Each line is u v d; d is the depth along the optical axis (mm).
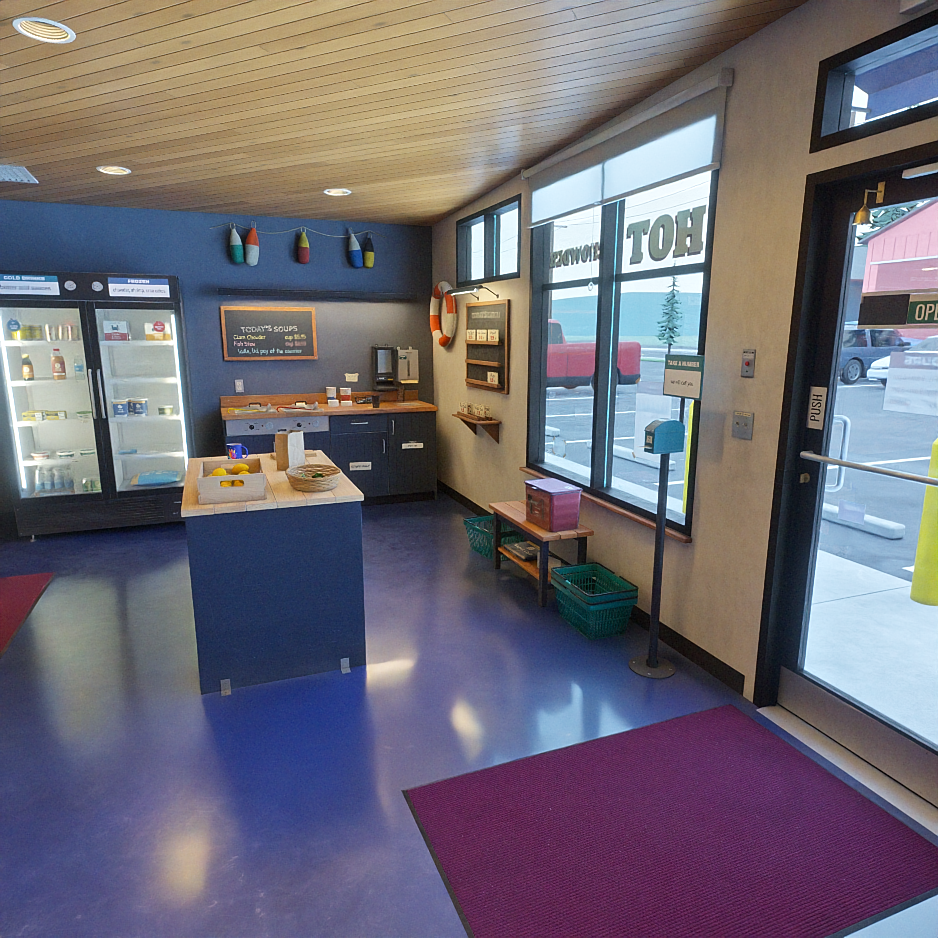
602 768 2476
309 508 2996
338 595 3129
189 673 3177
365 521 5682
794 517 2710
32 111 3367
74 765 2516
